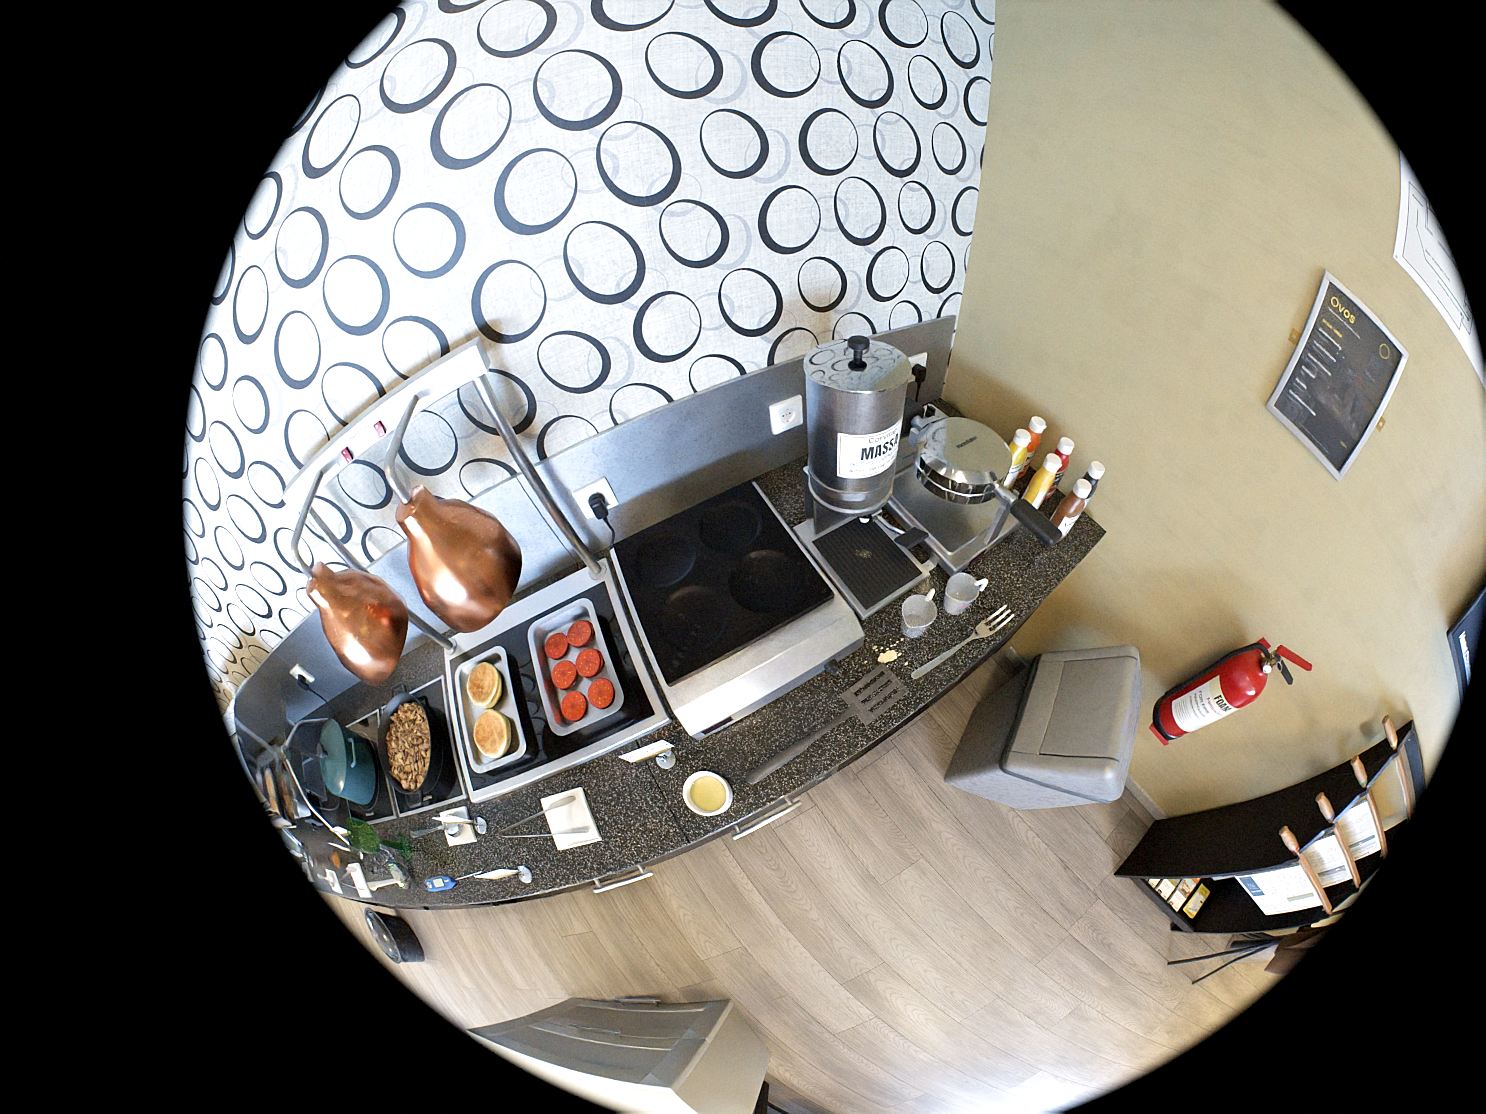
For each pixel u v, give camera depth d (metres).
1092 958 0.597
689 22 0.297
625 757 0.504
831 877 1.019
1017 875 0.972
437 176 0.246
